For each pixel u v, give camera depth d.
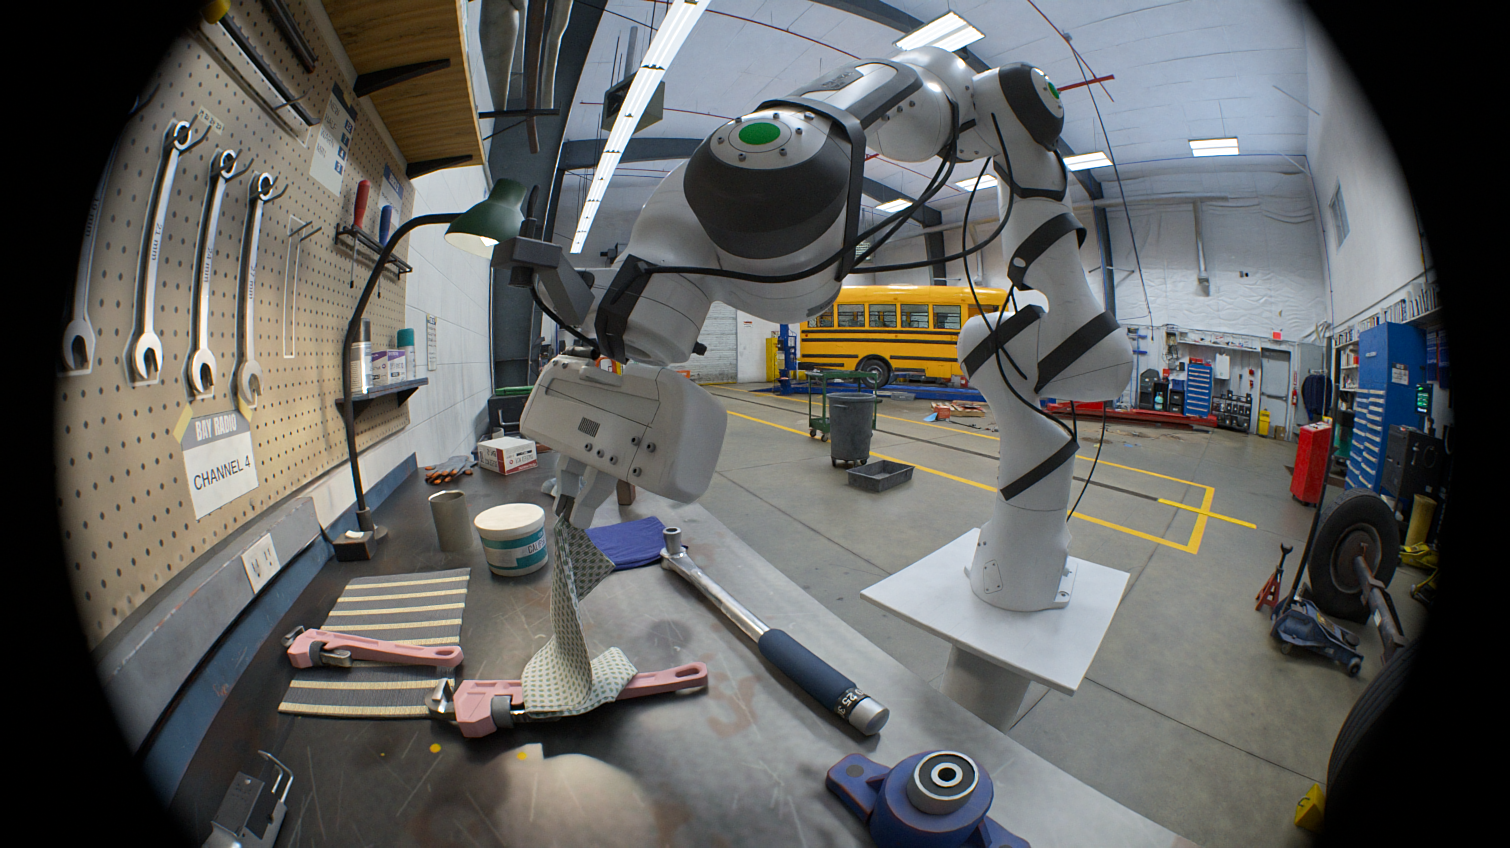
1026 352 0.454
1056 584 0.465
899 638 1.696
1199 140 3.556
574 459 0.318
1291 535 1.401
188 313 0.141
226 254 0.191
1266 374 4.929
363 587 0.417
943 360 10.251
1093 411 7.069
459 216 0.480
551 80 2.053
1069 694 0.315
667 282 0.297
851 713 0.288
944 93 0.300
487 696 0.274
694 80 7.019
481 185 2.182
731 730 0.299
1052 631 0.419
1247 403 5.186
